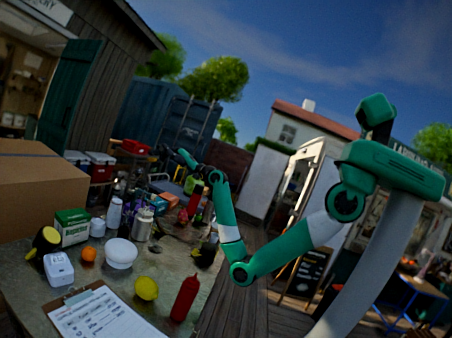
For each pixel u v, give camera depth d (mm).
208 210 1323
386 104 385
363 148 391
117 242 623
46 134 1402
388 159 350
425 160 1914
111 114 2453
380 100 394
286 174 4424
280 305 1750
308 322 1520
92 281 465
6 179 568
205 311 1398
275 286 2122
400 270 1780
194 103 3698
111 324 353
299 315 1623
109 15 1598
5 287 251
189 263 809
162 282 617
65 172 1000
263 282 2150
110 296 444
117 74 2224
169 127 3810
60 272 382
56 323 266
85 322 317
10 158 742
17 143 976
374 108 403
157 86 3871
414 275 1677
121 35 1930
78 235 580
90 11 1355
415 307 1663
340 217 427
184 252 886
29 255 374
